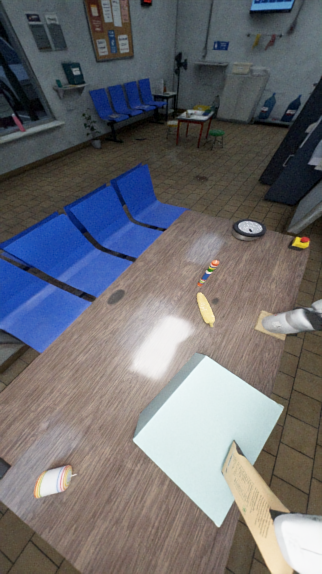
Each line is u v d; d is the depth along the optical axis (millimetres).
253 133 4037
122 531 402
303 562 147
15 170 2835
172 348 632
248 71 3733
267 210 2336
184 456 372
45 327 1015
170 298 749
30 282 1064
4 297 981
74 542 394
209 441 386
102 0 2533
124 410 530
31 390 559
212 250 910
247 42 3510
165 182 2761
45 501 428
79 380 575
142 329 672
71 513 417
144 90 3868
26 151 2819
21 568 790
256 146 3595
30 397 548
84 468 460
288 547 154
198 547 390
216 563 378
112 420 516
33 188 2659
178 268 842
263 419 407
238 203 2430
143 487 441
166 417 409
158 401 481
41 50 2323
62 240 1112
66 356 617
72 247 1198
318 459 989
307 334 1392
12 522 864
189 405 422
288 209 2349
